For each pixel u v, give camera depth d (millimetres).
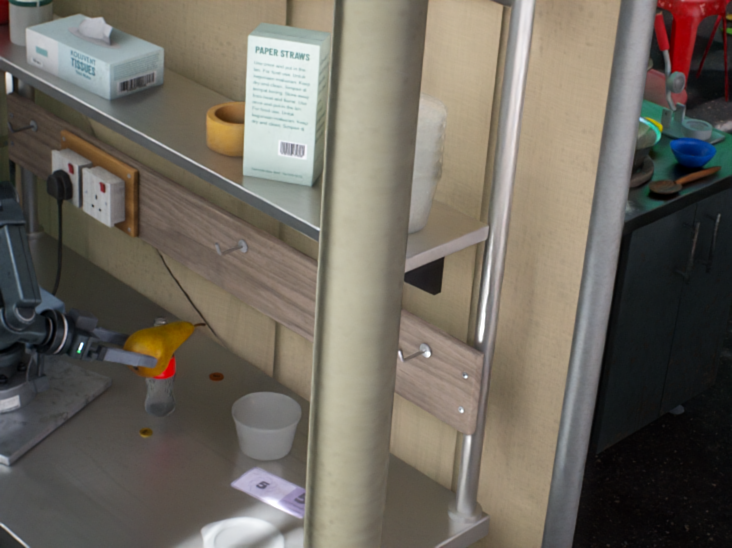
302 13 2573
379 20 773
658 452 4195
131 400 2654
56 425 2554
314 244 2735
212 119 2328
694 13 6242
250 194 2235
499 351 2534
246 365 2787
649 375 4015
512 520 2624
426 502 2483
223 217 2608
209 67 2737
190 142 2365
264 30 2198
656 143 3728
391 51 782
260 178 2275
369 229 828
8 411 2555
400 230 840
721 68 6890
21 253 2259
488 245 2227
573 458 2369
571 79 2249
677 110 4074
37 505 2375
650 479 4081
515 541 2638
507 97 2118
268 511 2423
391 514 2446
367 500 917
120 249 3128
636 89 2087
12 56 2613
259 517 2407
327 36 2200
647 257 3769
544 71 2289
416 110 815
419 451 2720
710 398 4459
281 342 2878
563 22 2229
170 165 2896
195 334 2863
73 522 2349
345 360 868
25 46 2659
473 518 2442
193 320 3050
